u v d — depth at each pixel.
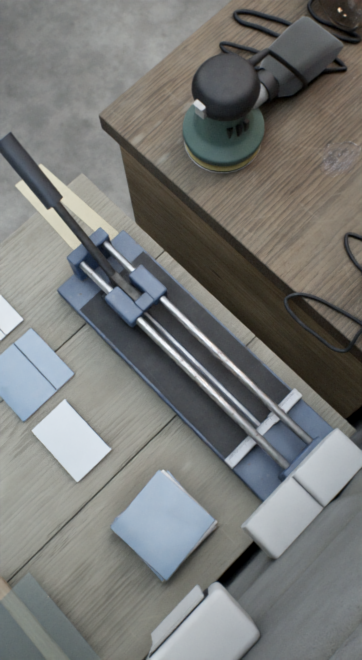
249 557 0.942
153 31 2.193
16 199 2.028
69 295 0.975
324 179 1.012
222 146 0.983
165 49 2.169
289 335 1.131
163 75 1.085
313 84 1.065
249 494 0.895
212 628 0.412
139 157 1.062
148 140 1.049
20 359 0.964
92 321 0.959
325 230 0.986
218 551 0.875
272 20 1.103
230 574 0.979
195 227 1.105
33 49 2.194
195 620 0.414
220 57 0.911
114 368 0.959
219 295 1.285
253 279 1.068
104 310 0.963
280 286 0.989
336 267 0.968
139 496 0.873
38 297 0.998
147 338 0.947
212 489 0.900
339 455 0.684
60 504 0.904
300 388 0.936
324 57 1.012
